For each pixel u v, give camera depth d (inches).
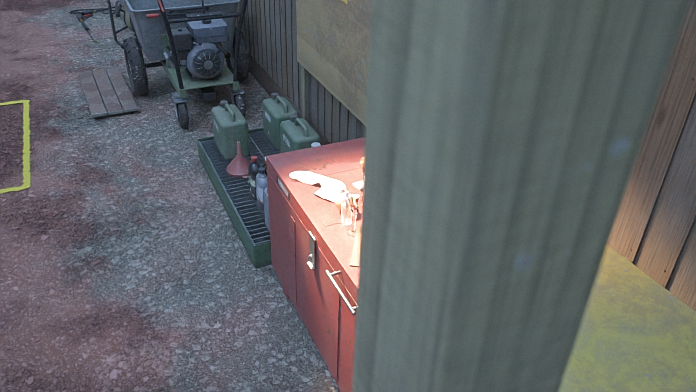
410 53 7.27
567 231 7.91
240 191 121.01
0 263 107.62
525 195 7.17
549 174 7.15
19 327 94.92
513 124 6.47
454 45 6.40
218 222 119.99
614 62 6.64
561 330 9.17
